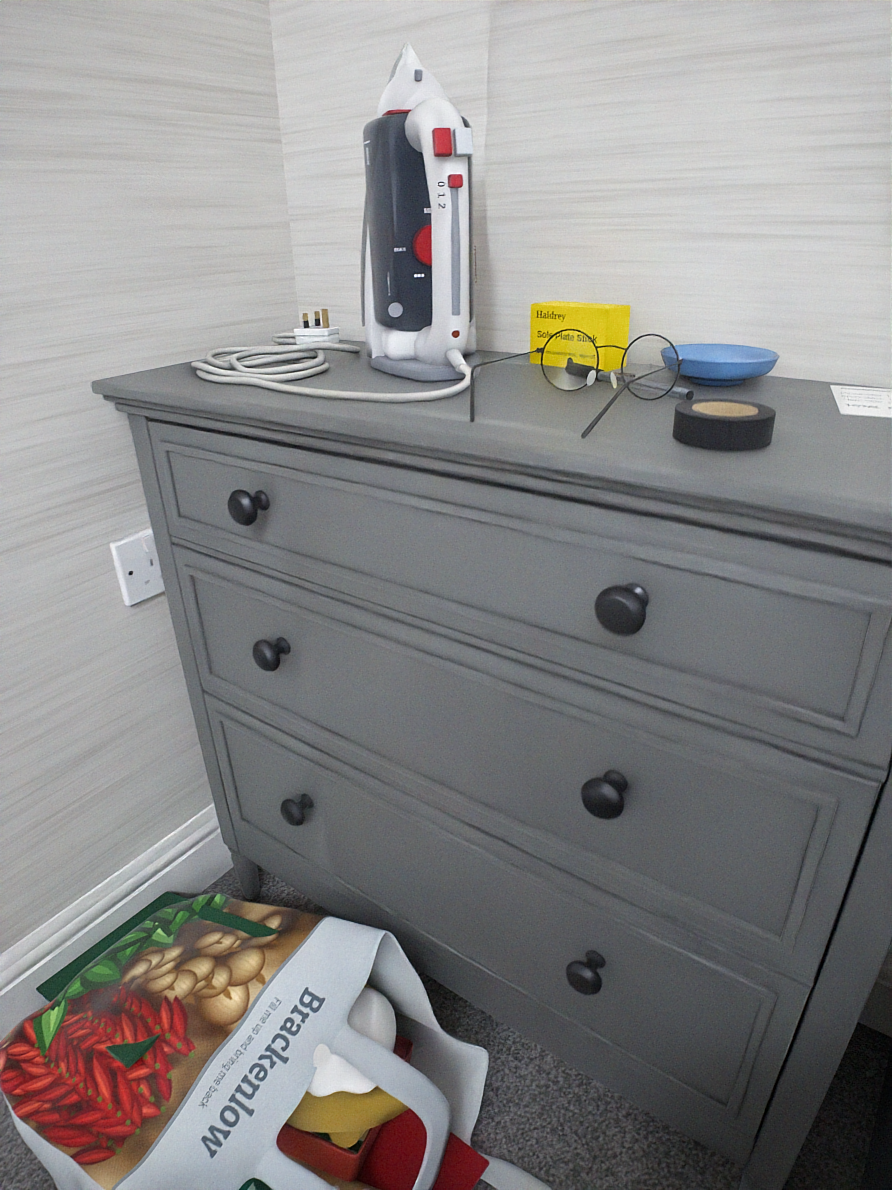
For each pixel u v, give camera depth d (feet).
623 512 1.531
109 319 2.580
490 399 1.943
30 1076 2.428
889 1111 1.764
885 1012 2.773
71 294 2.447
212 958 2.622
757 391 1.966
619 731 1.738
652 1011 2.070
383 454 1.831
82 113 2.312
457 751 2.139
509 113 2.379
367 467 1.918
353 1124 2.194
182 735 3.331
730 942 1.806
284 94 2.873
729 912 1.762
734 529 1.407
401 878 2.591
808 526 1.274
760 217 2.069
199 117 2.650
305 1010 2.385
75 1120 2.207
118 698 3.003
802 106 1.899
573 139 2.293
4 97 2.114
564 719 1.845
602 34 2.118
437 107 1.868
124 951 2.888
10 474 2.433
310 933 2.612
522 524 1.677
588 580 1.644
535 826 2.061
